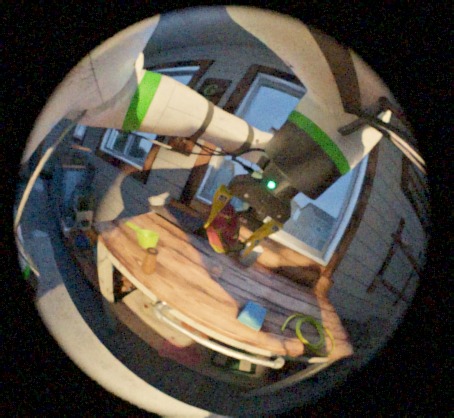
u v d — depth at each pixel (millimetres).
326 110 87
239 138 324
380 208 540
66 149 1532
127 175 975
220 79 697
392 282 489
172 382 418
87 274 642
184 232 716
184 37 566
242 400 360
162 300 315
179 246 576
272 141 152
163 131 229
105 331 525
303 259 705
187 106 204
